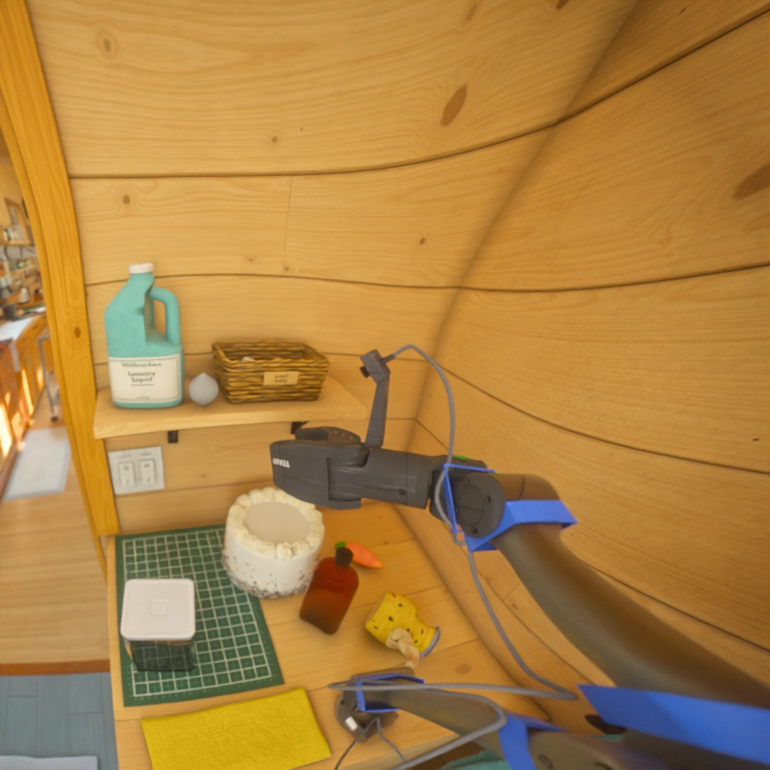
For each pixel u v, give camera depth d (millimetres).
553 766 240
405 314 685
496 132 531
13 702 1486
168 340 586
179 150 470
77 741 1376
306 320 685
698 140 450
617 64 509
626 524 475
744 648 435
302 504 845
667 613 464
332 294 648
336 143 494
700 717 202
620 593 232
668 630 216
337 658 716
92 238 527
